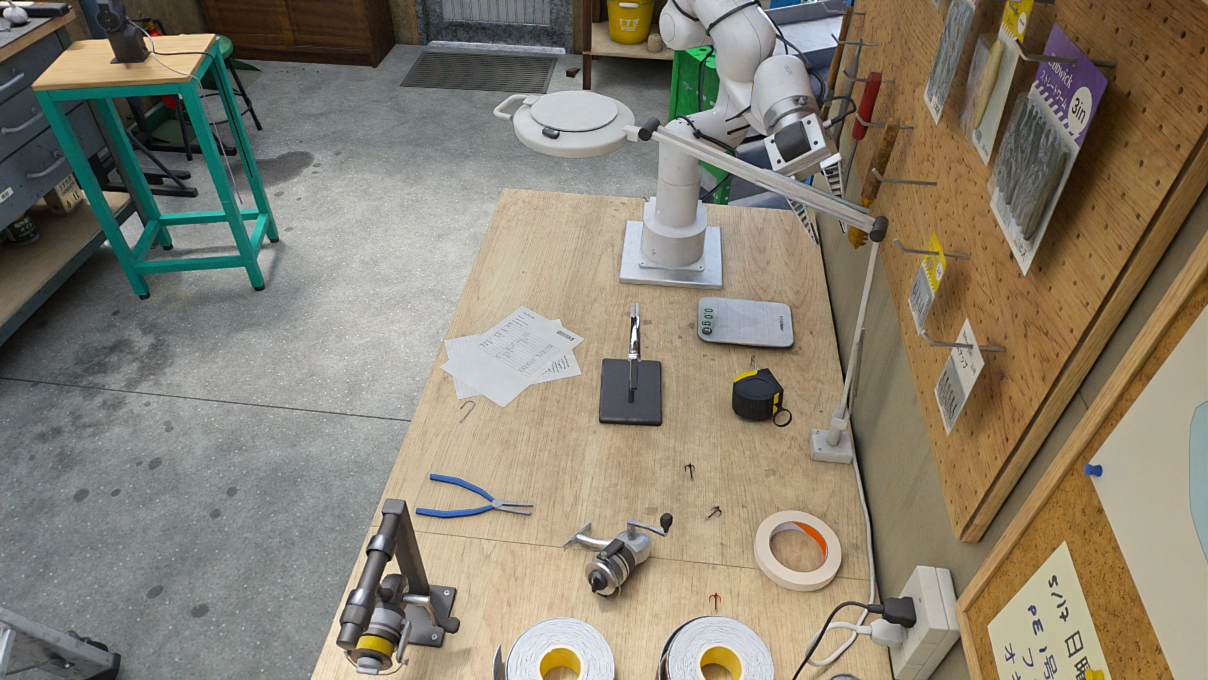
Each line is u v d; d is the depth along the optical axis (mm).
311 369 2306
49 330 2415
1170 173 452
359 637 732
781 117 1038
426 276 2654
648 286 1448
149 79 2048
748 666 857
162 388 2236
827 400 1237
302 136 3391
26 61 2119
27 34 2078
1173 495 438
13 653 1434
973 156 759
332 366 2318
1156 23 477
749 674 850
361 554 1012
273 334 2419
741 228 1599
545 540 1034
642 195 3070
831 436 1129
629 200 1671
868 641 935
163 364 2310
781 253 1535
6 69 2055
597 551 1024
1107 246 513
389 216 2927
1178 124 448
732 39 1080
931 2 927
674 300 1419
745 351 1319
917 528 886
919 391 856
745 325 1343
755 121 1116
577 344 1323
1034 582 585
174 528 1883
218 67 2327
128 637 1672
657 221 1441
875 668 910
